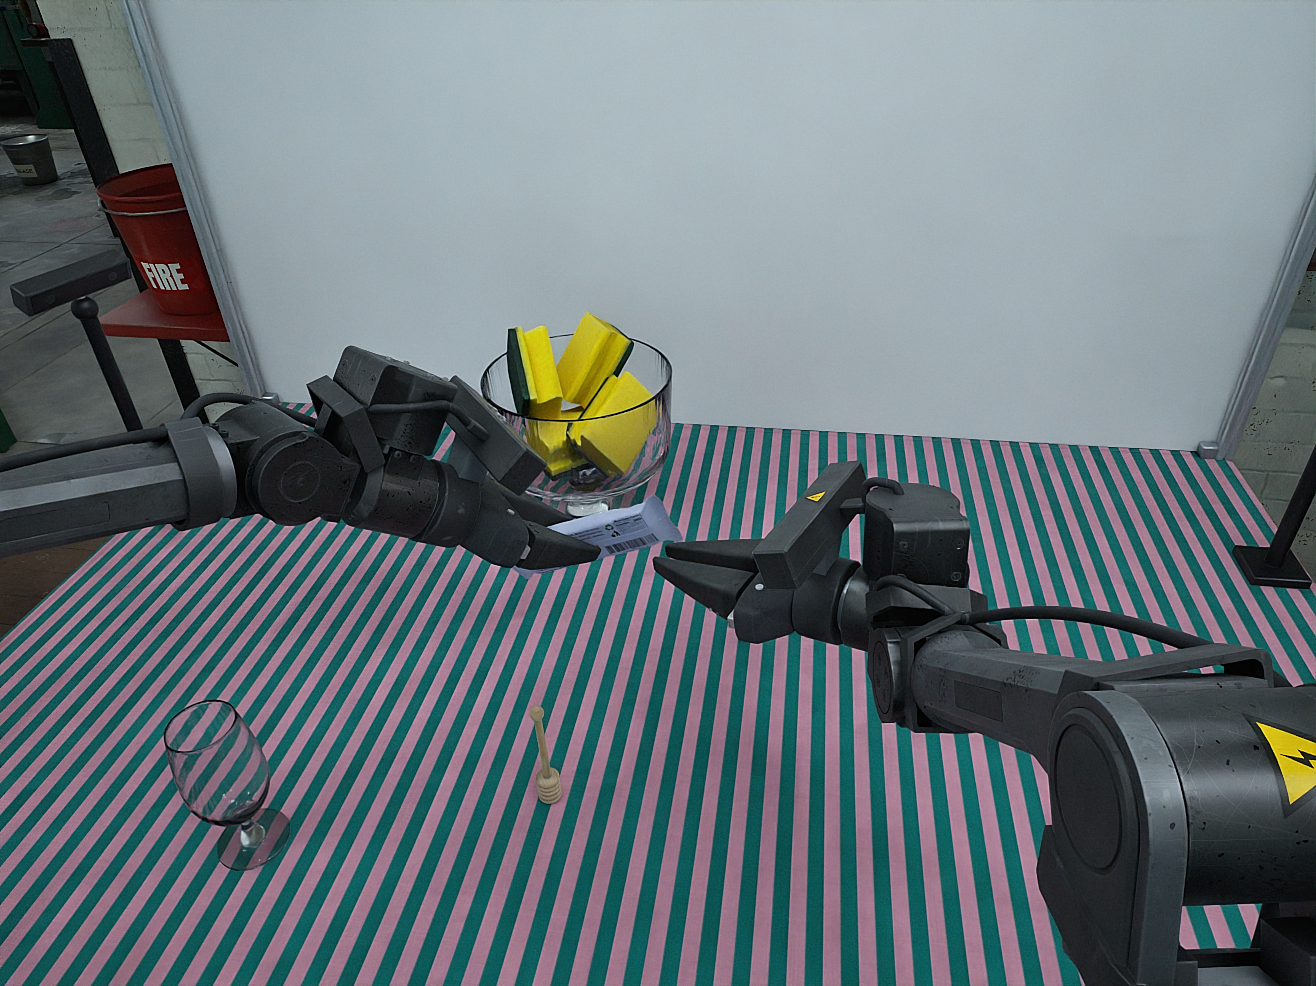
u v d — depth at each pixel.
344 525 1.137
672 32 1.028
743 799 0.781
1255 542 1.049
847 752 0.819
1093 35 0.962
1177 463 1.191
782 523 0.593
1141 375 1.166
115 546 1.116
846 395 1.251
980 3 0.963
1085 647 0.918
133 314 1.918
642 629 0.962
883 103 1.034
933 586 0.548
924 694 0.483
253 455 0.520
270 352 1.367
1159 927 0.236
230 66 1.131
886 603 0.546
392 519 0.611
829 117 1.052
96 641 0.974
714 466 1.222
